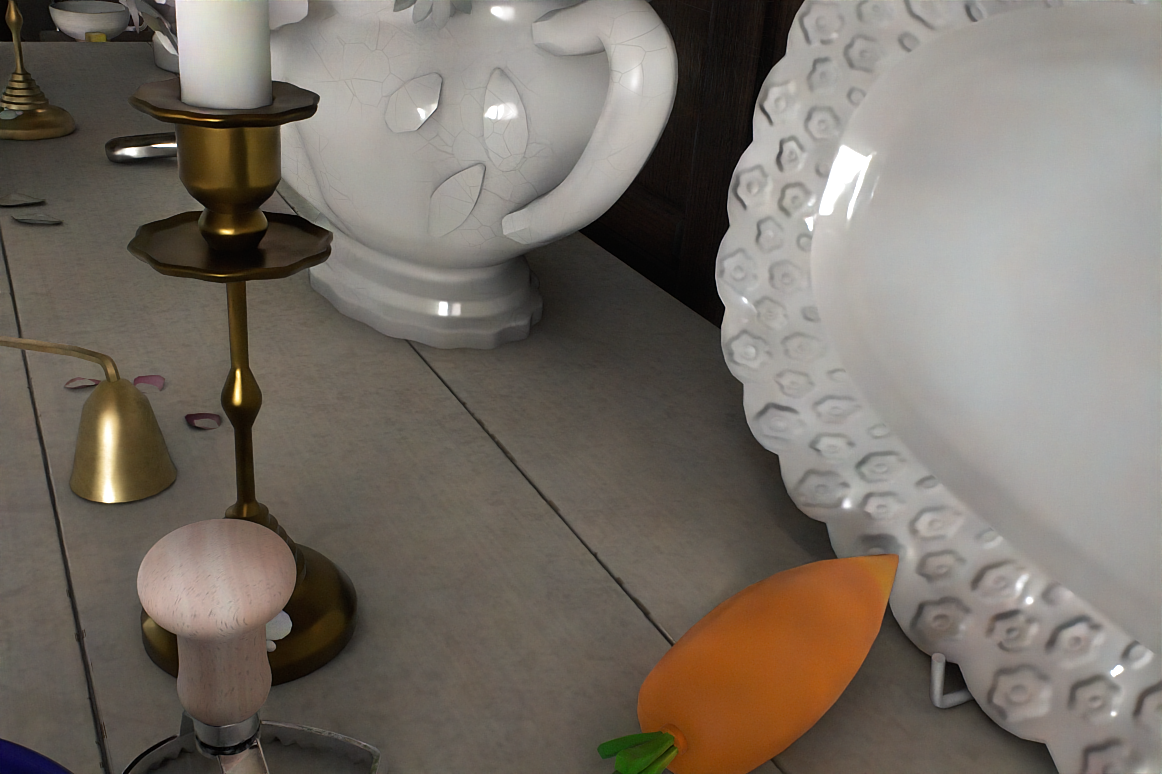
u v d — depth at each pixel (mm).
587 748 326
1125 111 345
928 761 333
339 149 492
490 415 504
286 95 301
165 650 337
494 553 409
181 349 538
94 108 924
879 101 417
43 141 828
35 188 731
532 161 462
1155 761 306
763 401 444
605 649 367
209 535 255
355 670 348
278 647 337
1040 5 356
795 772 325
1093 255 351
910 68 405
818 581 336
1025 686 339
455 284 570
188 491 429
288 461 455
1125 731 314
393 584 388
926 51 397
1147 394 334
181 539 255
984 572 358
